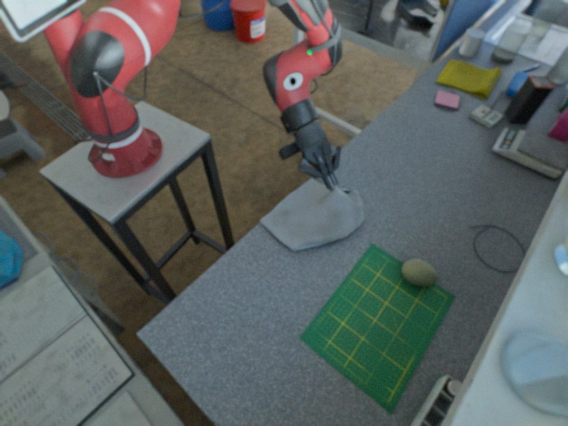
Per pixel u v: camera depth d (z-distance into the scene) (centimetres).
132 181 91.0
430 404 58.1
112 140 84.2
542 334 40.5
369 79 280.9
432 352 67.4
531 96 100.9
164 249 183.2
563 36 147.1
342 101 262.6
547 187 93.7
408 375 64.6
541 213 88.2
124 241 92.5
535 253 47.2
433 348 67.9
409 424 60.0
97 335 82.3
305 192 91.7
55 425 71.0
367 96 266.7
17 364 77.9
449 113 112.8
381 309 72.4
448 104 114.0
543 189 93.2
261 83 276.2
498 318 42.8
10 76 281.6
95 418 72.8
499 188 93.3
